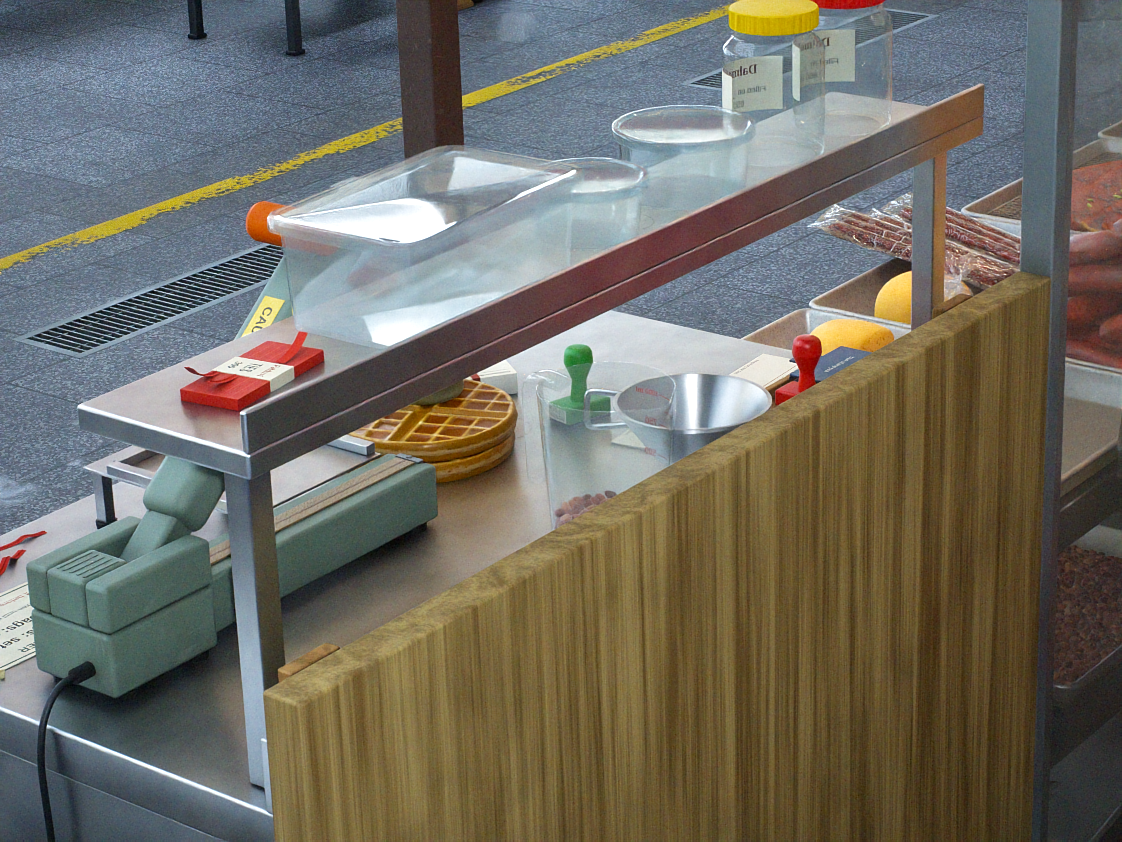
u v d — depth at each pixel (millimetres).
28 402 5103
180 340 5395
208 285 5705
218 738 2053
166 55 7582
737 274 5660
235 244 5962
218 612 2200
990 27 7572
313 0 8160
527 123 6803
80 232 6073
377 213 6140
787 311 5437
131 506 2471
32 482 4740
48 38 7817
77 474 4767
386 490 2343
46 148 6733
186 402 1932
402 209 6162
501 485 2489
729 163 2443
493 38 7642
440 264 2202
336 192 6303
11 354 5351
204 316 5524
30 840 2148
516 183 6322
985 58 7255
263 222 2219
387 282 2165
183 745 2045
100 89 7256
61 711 2102
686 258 2213
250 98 7118
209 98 7132
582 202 2347
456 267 2194
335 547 2301
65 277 5787
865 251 5774
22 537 2407
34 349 5374
